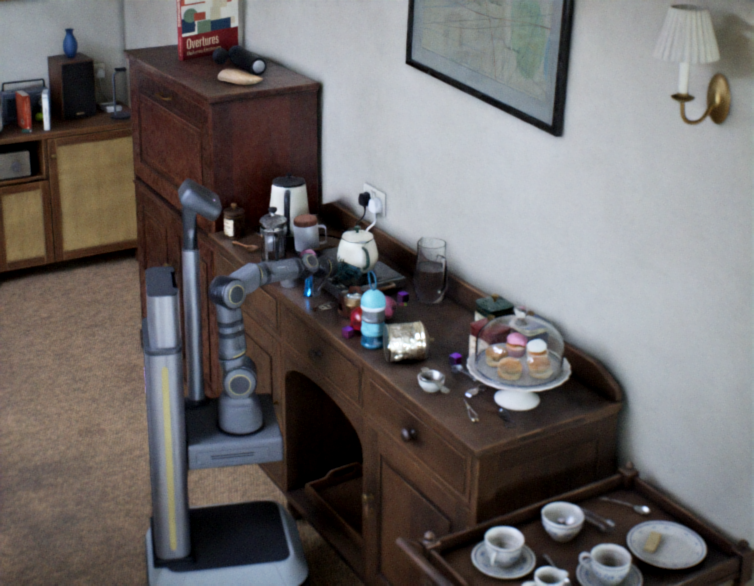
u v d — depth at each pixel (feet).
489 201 11.568
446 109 12.067
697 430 9.295
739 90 8.505
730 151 8.654
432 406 9.964
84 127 19.725
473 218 11.857
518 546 8.779
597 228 10.137
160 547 11.094
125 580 12.145
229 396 11.123
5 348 17.473
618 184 9.826
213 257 14.384
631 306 9.852
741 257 8.673
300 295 12.270
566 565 8.730
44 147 19.469
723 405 9.005
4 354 17.279
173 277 11.164
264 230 12.856
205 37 15.905
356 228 12.455
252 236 13.962
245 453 11.038
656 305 9.572
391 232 13.398
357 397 11.138
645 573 8.611
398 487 10.667
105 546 12.721
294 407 12.845
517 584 8.524
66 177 19.722
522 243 11.154
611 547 8.603
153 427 10.780
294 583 11.119
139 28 20.524
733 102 8.571
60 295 19.386
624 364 10.016
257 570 11.092
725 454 9.041
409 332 10.671
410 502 10.496
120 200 20.278
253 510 12.011
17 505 13.482
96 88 21.294
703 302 9.083
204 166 14.272
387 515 10.929
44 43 20.659
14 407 15.734
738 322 8.772
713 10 8.640
